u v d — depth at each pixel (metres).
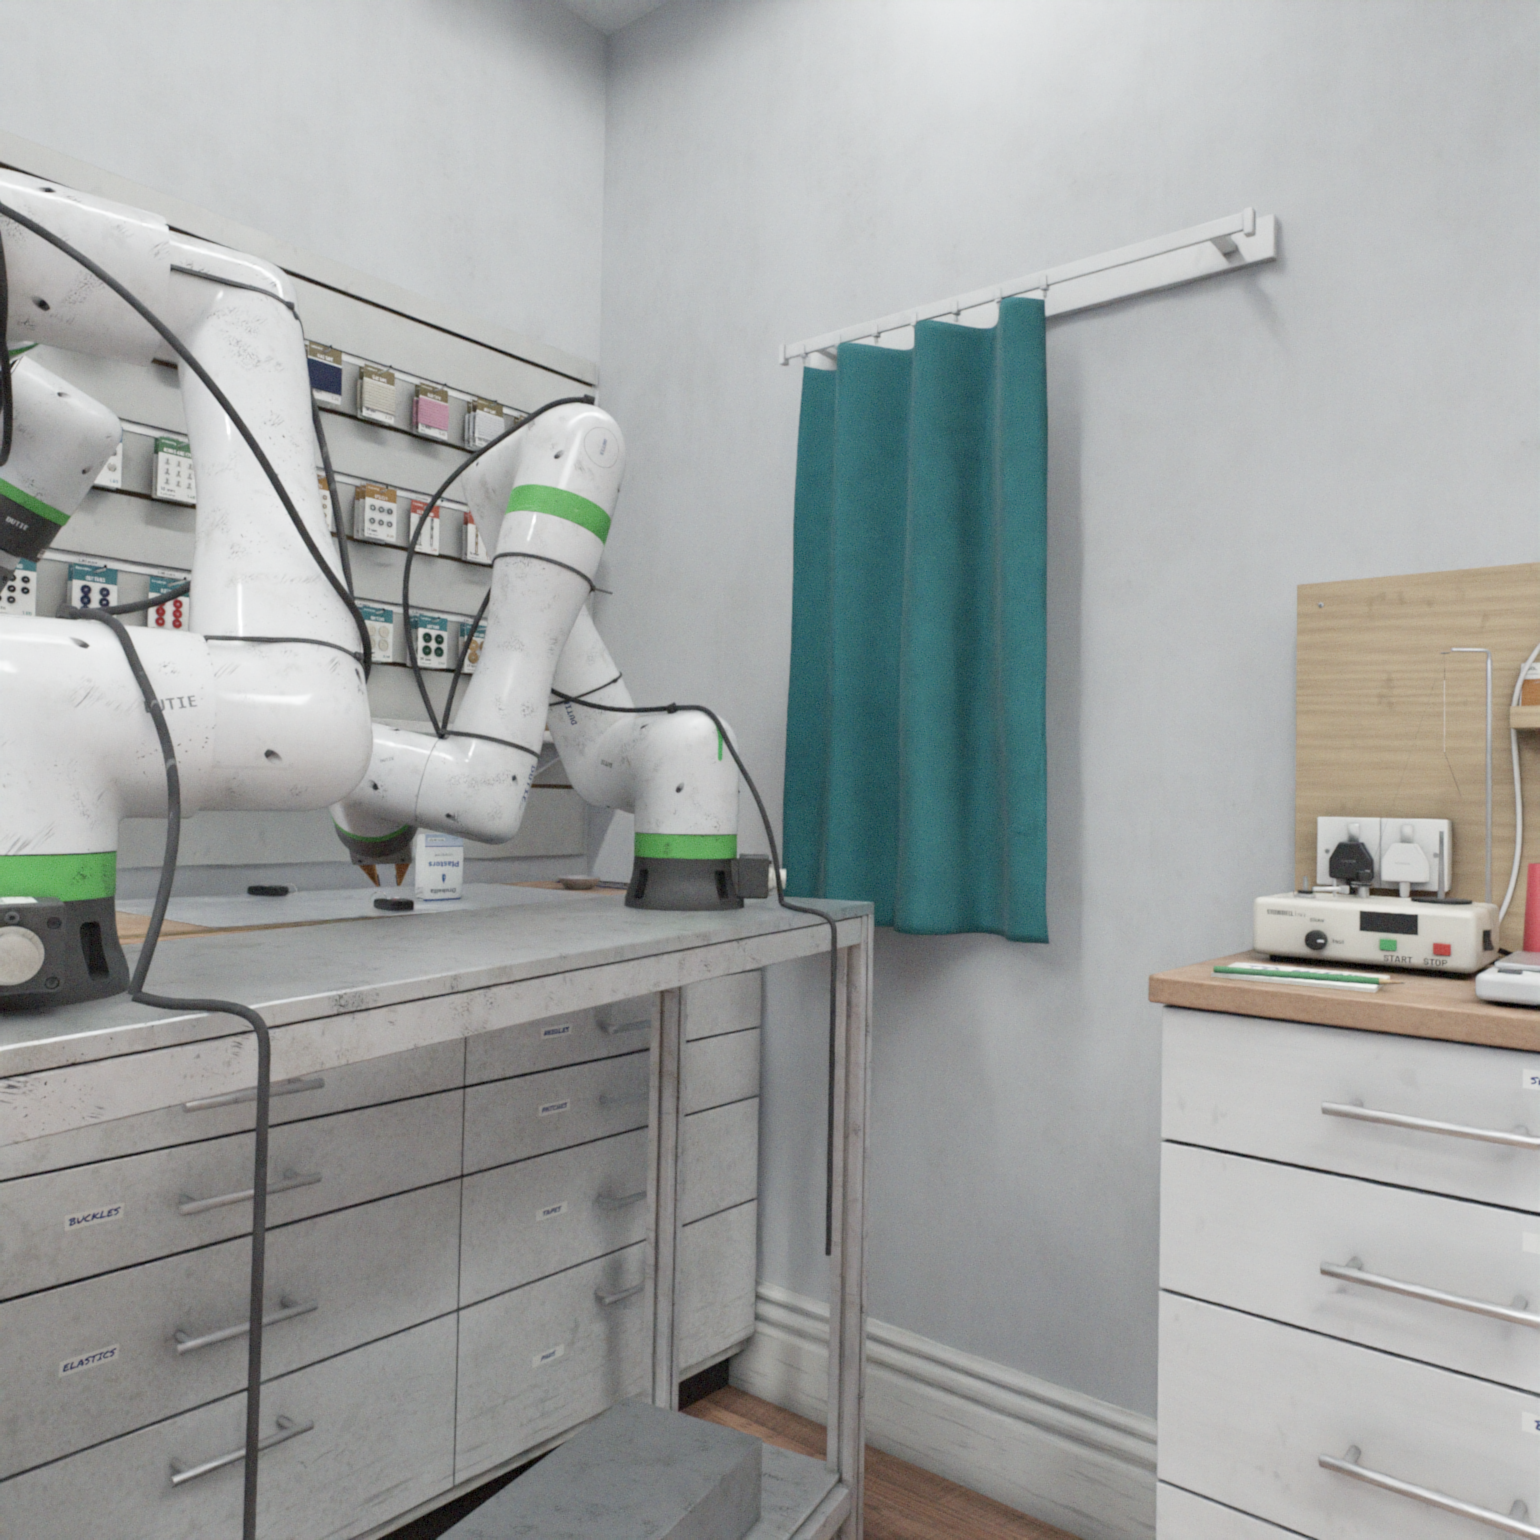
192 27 1.888
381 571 2.125
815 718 2.051
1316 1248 1.120
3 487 1.299
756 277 2.272
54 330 0.952
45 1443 1.266
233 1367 1.422
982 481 1.884
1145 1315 1.726
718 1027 2.086
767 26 2.277
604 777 1.603
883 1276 2.013
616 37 2.550
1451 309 1.520
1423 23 1.552
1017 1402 1.832
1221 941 1.676
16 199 0.904
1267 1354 1.145
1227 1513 1.163
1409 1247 1.071
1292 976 1.174
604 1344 1.879
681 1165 1.814
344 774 0.900
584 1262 1.855
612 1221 1.892
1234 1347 1.164
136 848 1.803
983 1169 1.900
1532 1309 1.010
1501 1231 1.026
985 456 1.884
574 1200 1.832
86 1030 0.682
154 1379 1.352
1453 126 1.526
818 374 2.072
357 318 2.089
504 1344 1.729
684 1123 2.019
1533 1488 1.006
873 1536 1.749
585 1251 1.849
